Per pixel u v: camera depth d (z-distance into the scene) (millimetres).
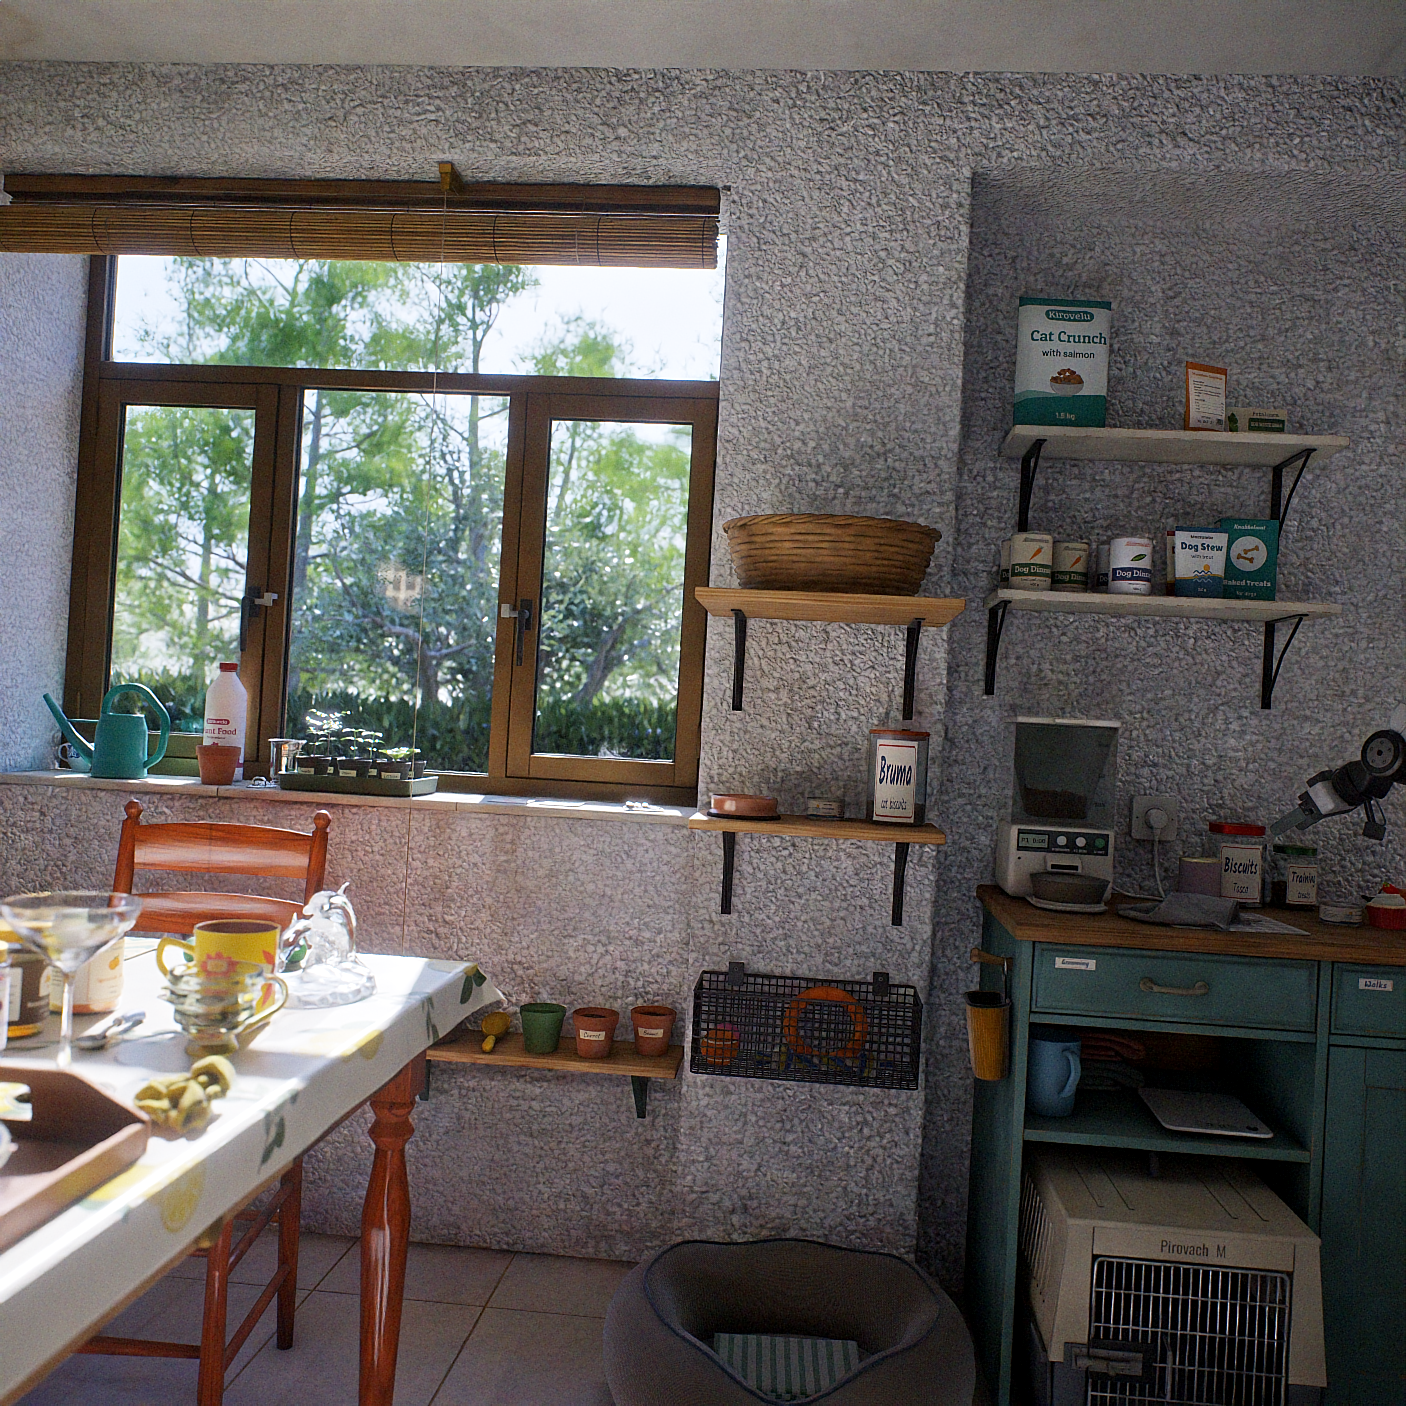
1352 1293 1992
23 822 2694
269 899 2180
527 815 2579
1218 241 2506
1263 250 2498
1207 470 2500
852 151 2334
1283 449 2335
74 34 2364
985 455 2537
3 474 2685
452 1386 2061
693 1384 1831
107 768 2692
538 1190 2588
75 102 2463
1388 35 2130
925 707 2307
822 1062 2164
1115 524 2513
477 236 2442
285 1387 2031
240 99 2435
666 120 2365
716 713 2339
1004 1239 2058
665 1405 1834
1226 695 2490
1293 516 2485
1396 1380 1985
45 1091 951
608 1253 2574
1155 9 2092
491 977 2605
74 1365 2062
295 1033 1311
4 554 2702
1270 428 2386
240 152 2438
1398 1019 1994
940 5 2113
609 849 2589
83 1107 949
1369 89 2259
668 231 2408
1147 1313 2377
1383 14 2071
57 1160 908
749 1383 1969
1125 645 2508
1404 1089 1994
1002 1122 2139
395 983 1569
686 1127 2331
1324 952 1985
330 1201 2624
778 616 2264
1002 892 2399
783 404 2338
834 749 2320
